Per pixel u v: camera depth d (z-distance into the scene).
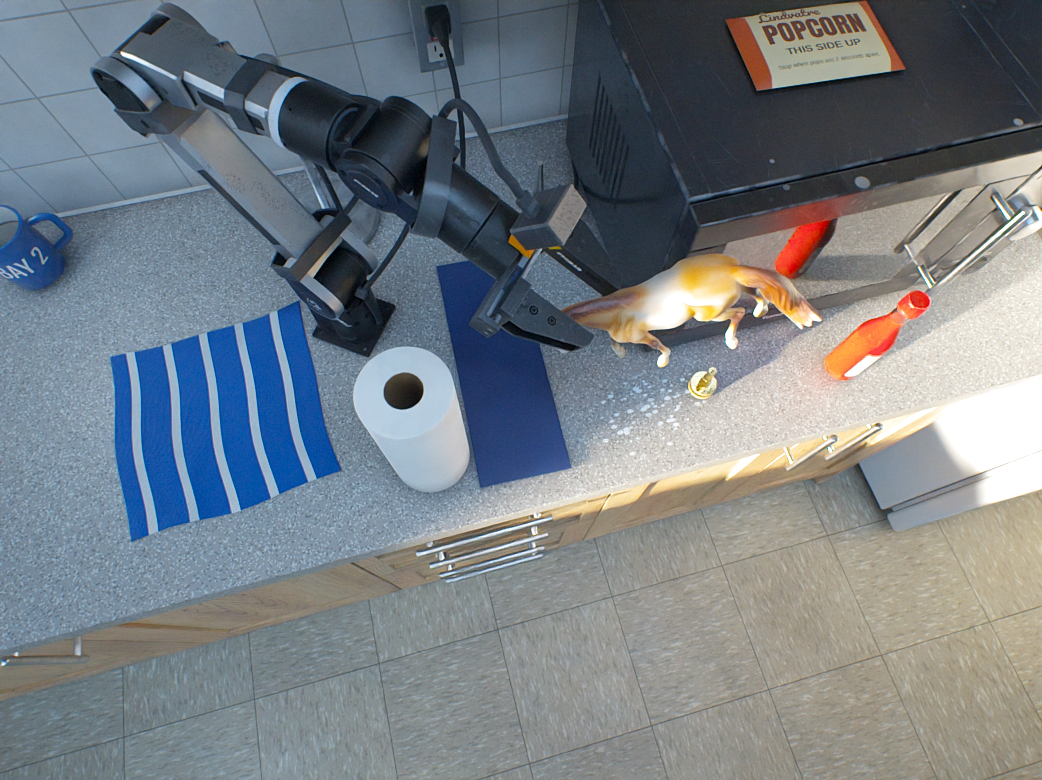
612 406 0.863
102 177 0.932
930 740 1.514
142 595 0.763
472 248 0.515
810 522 1.712
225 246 0.957
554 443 0.837
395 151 0.482
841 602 1.633
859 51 0.687
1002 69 0.699
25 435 0.840
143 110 0.553
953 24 0.725
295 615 1.406
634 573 1.657
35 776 1.471
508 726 1.517
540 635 1.596
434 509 0.806
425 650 1.580
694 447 0.841
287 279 0.754
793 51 0.685
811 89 0.685
